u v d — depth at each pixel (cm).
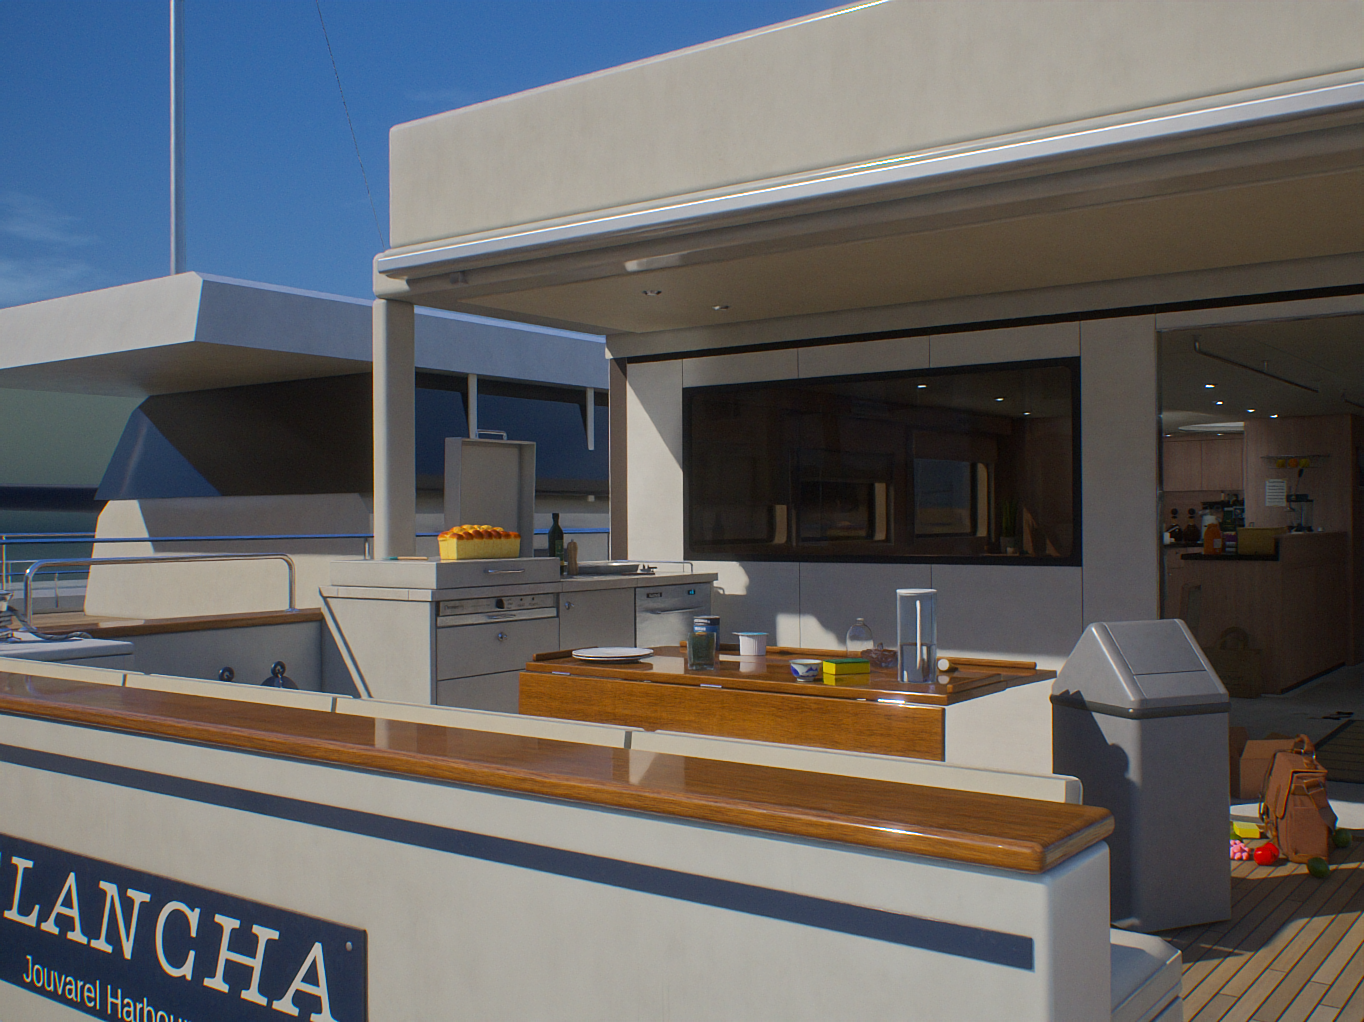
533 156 522.3
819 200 422.6
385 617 503.0
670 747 216.3
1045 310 549.1
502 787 190.4
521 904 190.6
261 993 225.0
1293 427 1035.8
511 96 530.3
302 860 219.9
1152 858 366.3
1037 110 400.4
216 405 966.0
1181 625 391.1
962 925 149.9
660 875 175.3
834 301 578.2
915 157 405.7
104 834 255.3
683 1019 173.5
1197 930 371.8
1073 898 149.9
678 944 174.0
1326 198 396.2
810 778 180.9
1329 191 387.6
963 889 150.3
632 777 182.4
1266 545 866.7
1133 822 365.5
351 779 212.6
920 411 920.7
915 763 191.2
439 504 882.3
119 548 989.6
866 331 598.5
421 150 560.2
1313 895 405.3
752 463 769.8
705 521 1112.1
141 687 306.6
